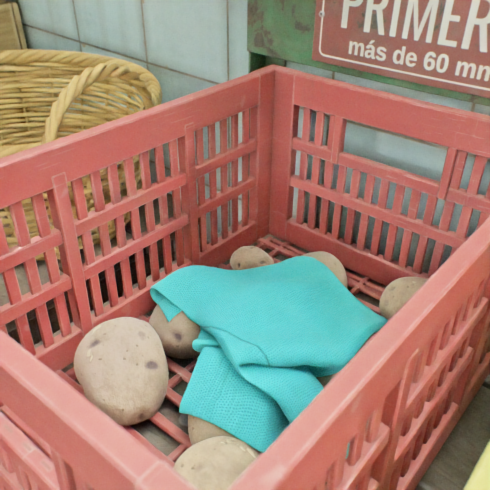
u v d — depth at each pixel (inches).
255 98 21.91
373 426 10.64
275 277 20.13
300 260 20.62
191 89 29.54
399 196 21.09
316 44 21.82
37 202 16.14
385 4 19.47
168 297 18.89
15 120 31.73
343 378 8.73
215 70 27.88
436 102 21.32
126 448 7.66
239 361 15.19
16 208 15.70
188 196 20.92
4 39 35.94
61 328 18.63
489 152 18.15
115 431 7.88
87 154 16.70
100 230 18.35
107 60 30.15
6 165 14.87
